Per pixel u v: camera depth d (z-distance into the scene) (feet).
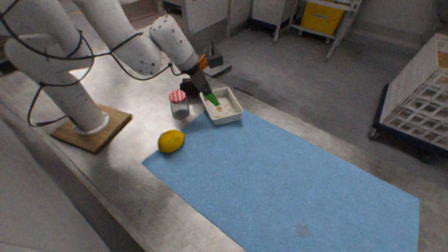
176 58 1.651
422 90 4.748
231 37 11.071
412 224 1.703
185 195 1.784
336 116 6.964
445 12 7.981
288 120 2.522
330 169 2.041
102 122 2.240
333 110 7.177
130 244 2.578
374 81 8.609
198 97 2.758
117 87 2.839
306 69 9.054
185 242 1.544
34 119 2.353
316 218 1.700
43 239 0.956
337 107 7.303
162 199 1.767
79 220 1.663
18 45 1.437
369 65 9.556
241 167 2.012
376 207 1.789
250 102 2.731
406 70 6.232
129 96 2.714
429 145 5.308
